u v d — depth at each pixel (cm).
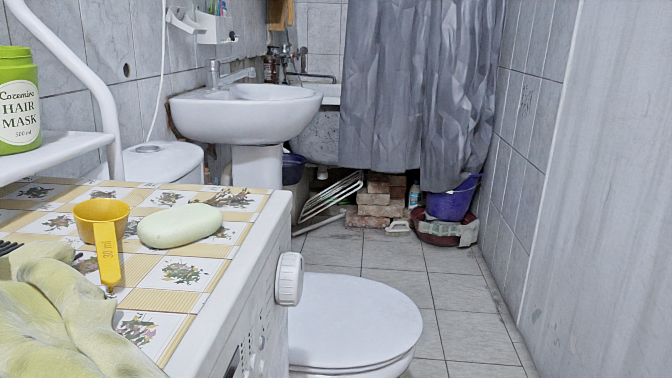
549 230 149.6
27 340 23.1
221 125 139.7
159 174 90.1
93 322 26.4
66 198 49.7
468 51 205.6
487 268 216.6
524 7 189.7
